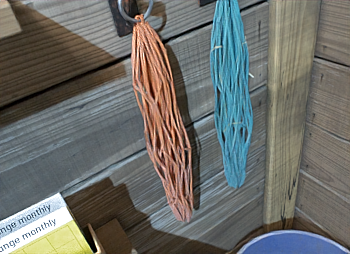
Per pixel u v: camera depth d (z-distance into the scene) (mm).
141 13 490
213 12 563
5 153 477
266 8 629
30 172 514
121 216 681
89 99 511
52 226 406
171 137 570
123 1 461
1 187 499
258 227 1083
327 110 806
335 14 670
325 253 931
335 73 736
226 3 492
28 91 452
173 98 510
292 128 859
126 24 480
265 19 642
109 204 645
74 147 538
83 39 460
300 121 865
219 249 1002
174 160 599
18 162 495
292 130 864
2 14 249
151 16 501
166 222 780
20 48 420
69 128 516
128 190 656
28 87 449
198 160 735
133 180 650
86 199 605
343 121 778
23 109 461
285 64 712
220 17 505
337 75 734
